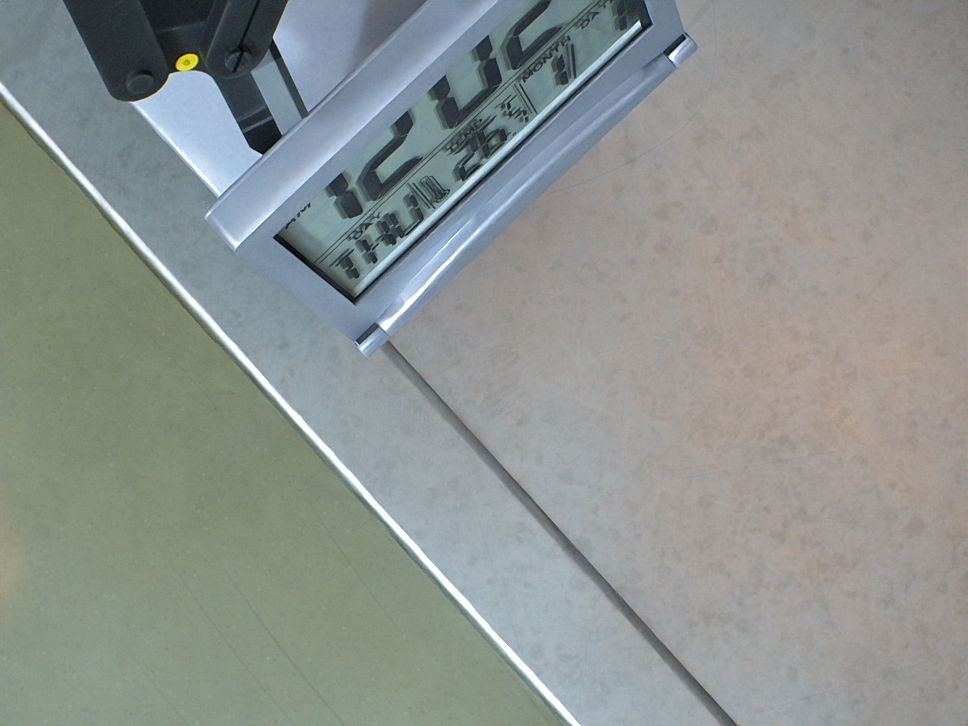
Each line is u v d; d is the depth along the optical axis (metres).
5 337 1.369
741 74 0.575
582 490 0.571
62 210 1.372
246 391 1.368
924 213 0.574
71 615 1.363
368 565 1.364
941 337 0.573
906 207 0.574
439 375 0.572
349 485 0.569
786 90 0.575
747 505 0.571
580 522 0.571
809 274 0.574
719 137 0.575
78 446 1.366
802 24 0.576
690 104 0.575
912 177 0.575
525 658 0.566
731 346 0.573
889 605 0.570
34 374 1.368
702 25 0.576
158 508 1.365
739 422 0.572
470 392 0.572
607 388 0.572
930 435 0.572
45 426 1.367
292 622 1.363
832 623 0.570
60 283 1.370
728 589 0.570
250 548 1.364
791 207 0.574
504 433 0.572
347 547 1.365
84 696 1.361
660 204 0.574
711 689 0.569
